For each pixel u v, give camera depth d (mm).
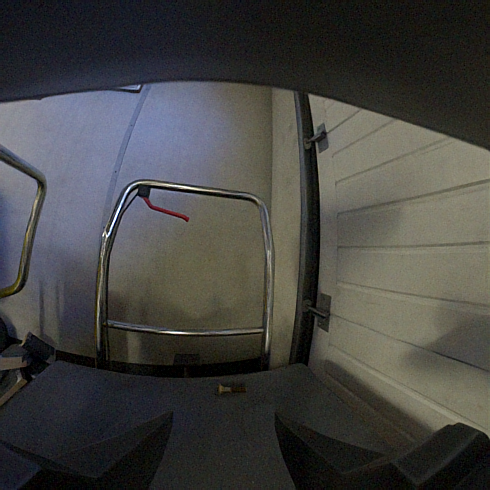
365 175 386
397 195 296
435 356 146
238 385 235
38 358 353
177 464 79
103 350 237
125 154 788
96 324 247
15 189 518
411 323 208
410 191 267
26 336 349
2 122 497
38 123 605
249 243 931
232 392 212
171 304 734
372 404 199
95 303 261
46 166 610
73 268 596
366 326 298
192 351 709
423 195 240
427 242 221
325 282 462
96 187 709
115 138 780
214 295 814
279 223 899
